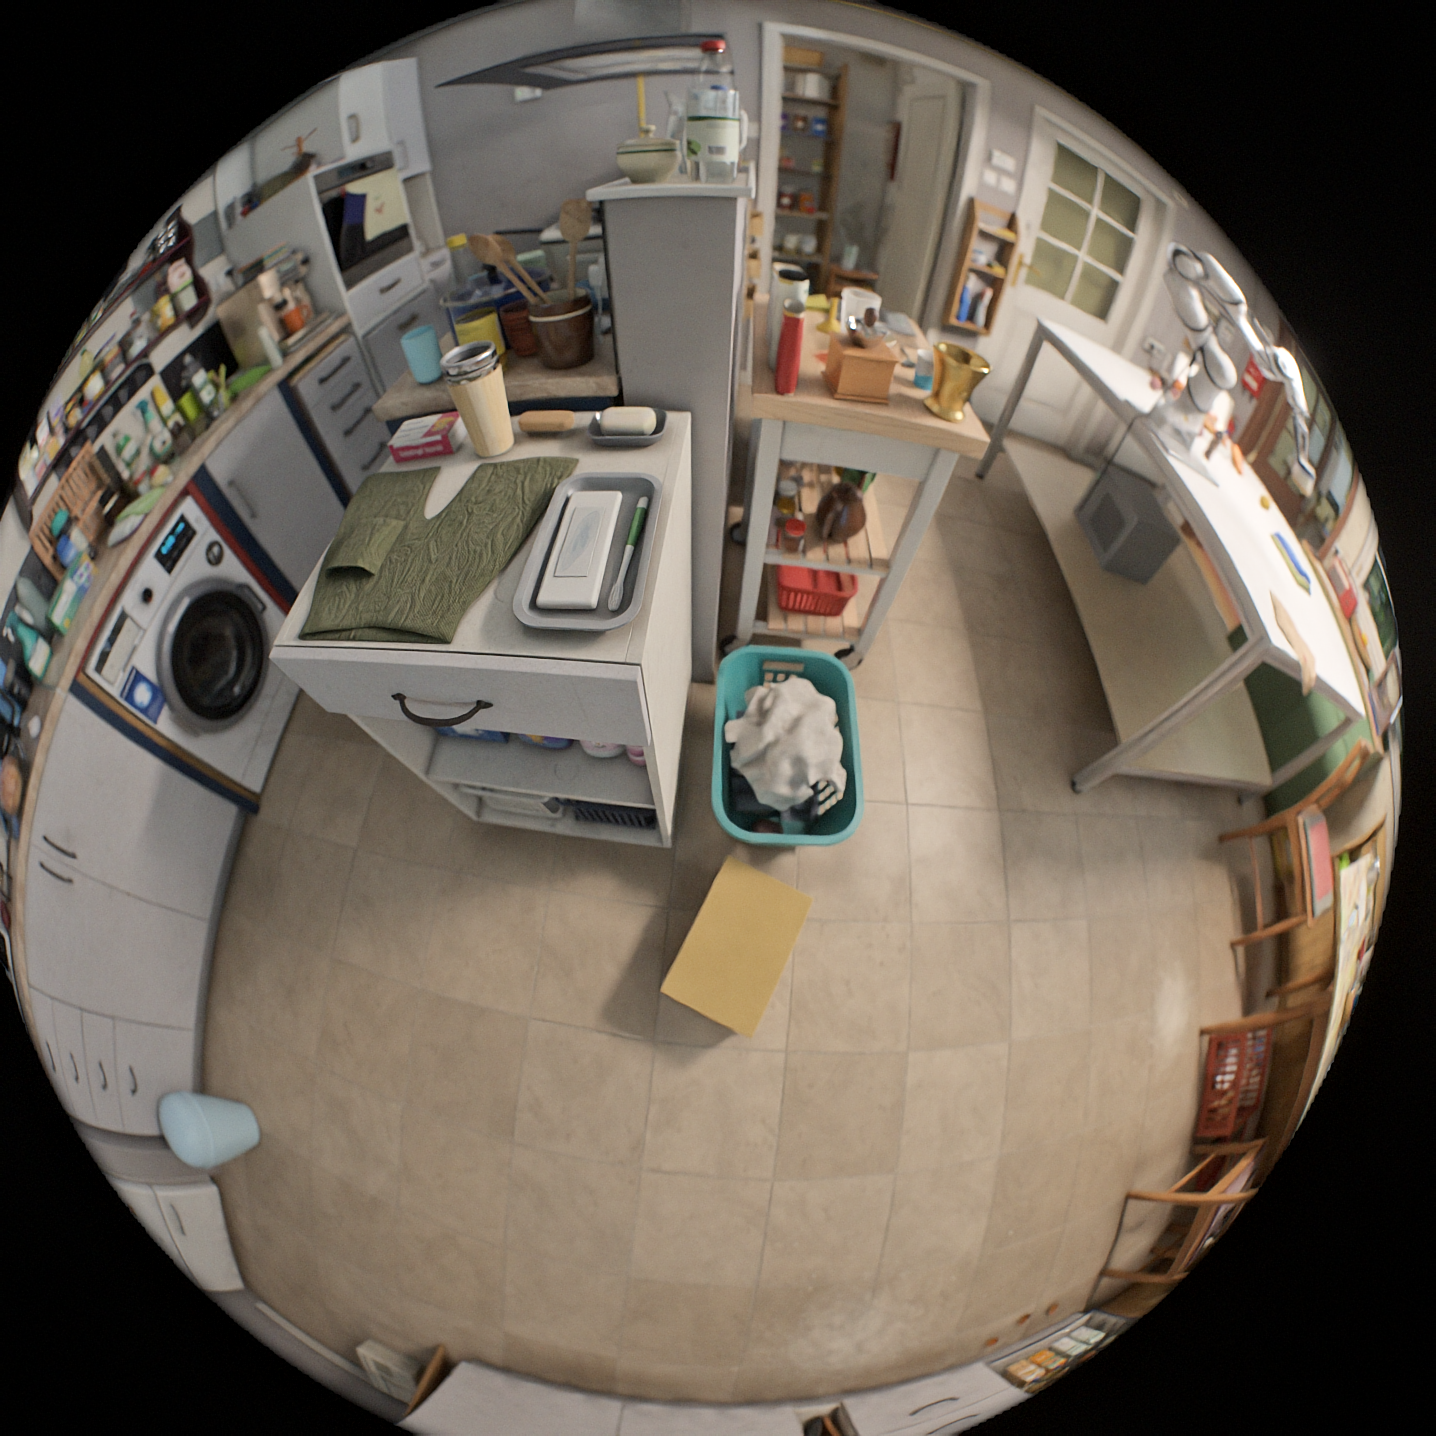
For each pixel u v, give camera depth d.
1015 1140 0.884
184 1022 0.839
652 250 0.500
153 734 0.863
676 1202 0.885
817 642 1.573
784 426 0.835
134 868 0.757
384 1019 1.063
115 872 0.680
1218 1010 0.910
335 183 0.756
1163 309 1.131
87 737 0.601
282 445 1.171
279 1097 0.912
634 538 0.561
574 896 1.230
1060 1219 0.722
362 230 1.007
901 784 1.354
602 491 0.617
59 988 0.340
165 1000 0.783
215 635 1.309
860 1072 1.020
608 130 1.156
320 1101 0.931
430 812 1.328
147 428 0.744
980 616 1.634
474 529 0.588
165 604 0.851
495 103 0.922
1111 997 1.025
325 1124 0.901
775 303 0.668
